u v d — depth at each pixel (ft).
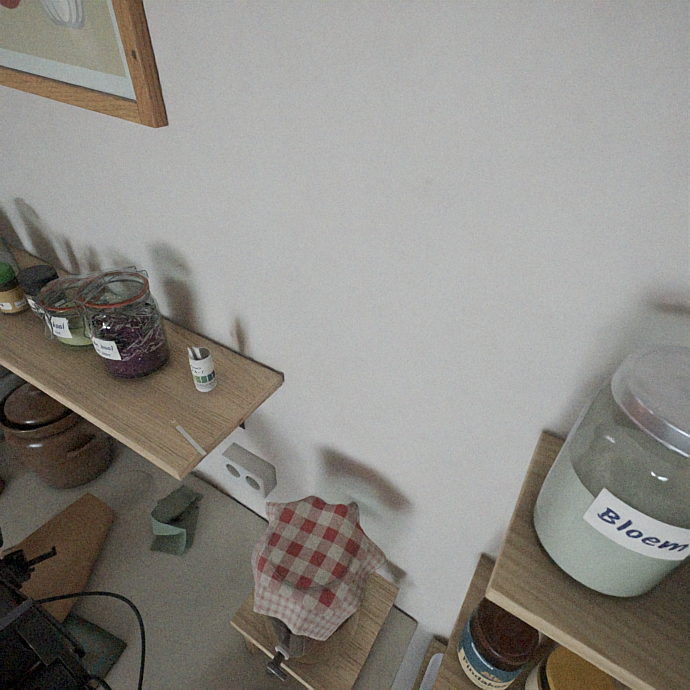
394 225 1.556
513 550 1.311
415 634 3.299
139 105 1.804
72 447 3.506
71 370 2.365
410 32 1.218
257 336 2.357
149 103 1.771
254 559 2.210
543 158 1.207
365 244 1.665
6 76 2.167
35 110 2.316
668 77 1.003
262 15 1.413
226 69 1.585
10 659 1.780
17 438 3.387
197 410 2.184
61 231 2.871
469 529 2.271
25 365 2.382
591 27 1.025
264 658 2.948
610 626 1.175
